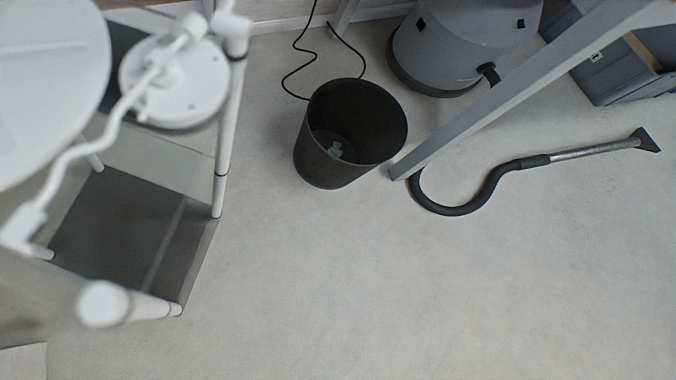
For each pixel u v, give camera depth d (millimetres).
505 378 1016
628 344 1064
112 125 325
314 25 1543
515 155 1320
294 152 1253
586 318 1091
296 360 1019
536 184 1273
